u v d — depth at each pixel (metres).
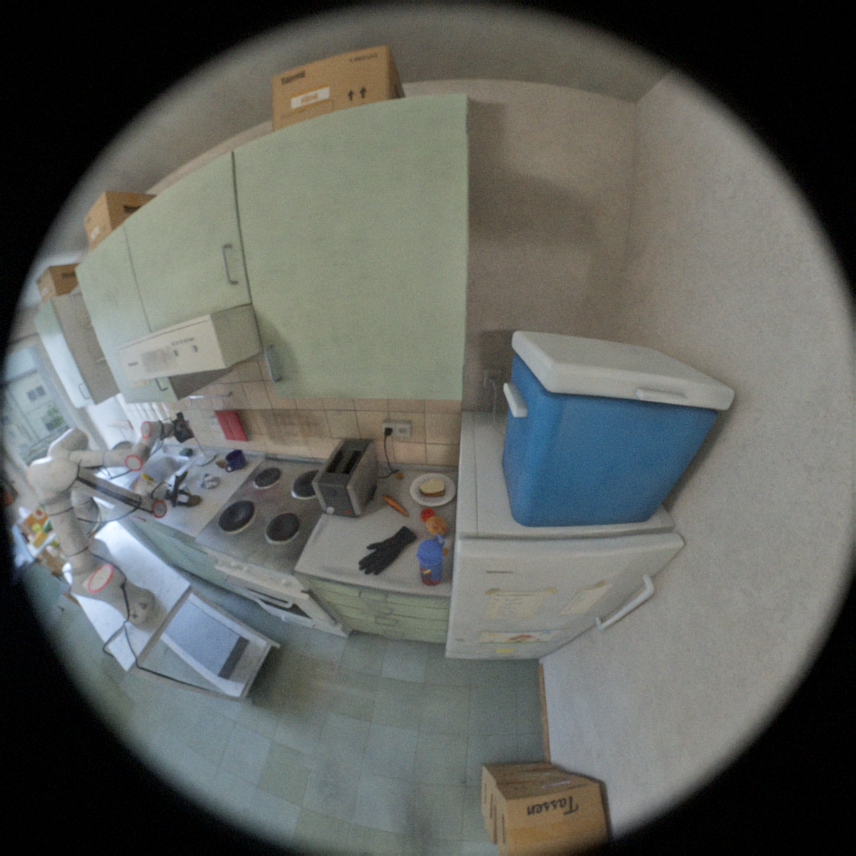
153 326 0.543
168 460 1.279
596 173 0.484
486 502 0.554
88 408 1.331
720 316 0.322
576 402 0.321
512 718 0.842
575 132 0.421
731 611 0.250
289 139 0.296
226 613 0.785
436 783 0.597
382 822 0.436
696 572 0.359
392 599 0.795
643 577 0.478
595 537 0.478
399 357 0.569
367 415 1.060
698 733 0.194
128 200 0.382
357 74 0.247
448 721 0.852
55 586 0.581
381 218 0.402
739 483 0.294
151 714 0.544
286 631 1.195
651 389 0.293
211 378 0.866
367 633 1.251
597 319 0.749
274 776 0.526
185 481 1.060
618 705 0.438
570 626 0.694
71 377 0.706
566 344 0.406
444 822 0.446
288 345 0.570
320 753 0.668
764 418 0.248
